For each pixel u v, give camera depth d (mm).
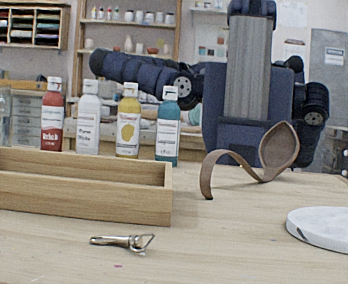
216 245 464
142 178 692
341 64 4740
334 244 462
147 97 4779
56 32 4899
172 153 904
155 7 4830
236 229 525
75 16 4883
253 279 381
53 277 350
